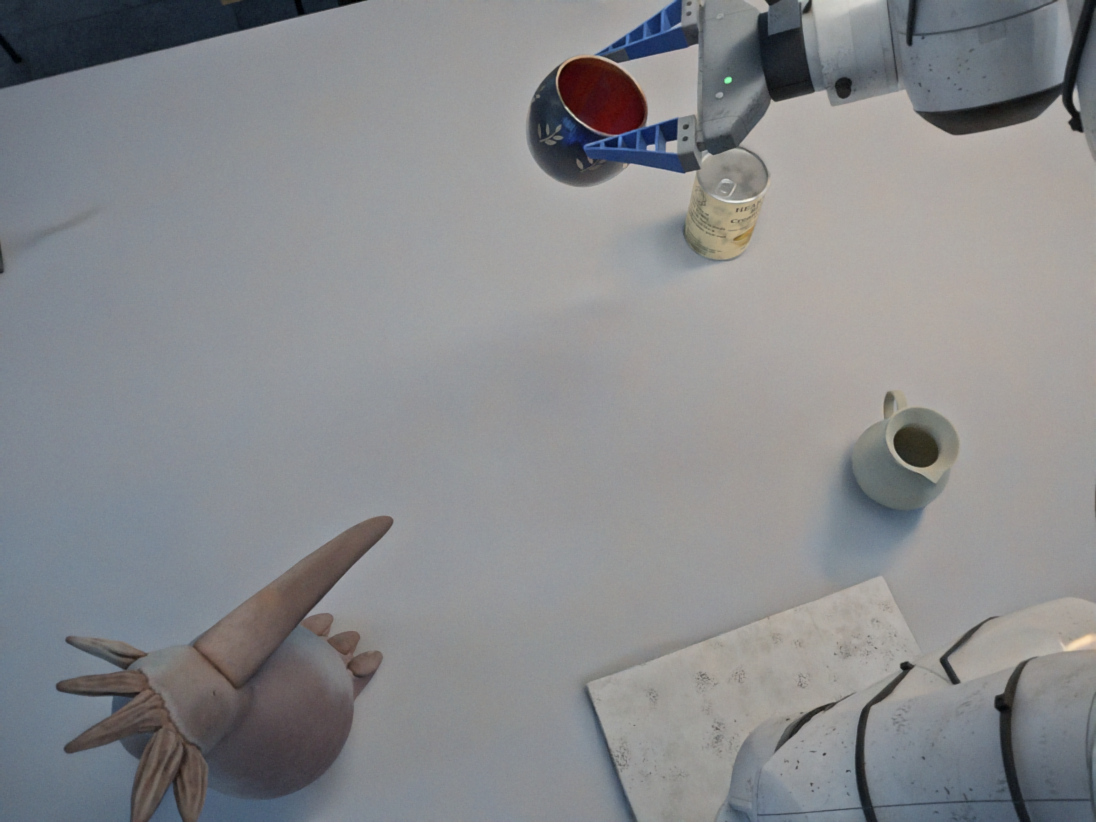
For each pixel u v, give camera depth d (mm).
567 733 864
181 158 1165
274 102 1206
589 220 1124
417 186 1146
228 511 959
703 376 1030
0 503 962
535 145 730
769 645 883
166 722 617
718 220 1033
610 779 846
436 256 1100
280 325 1058
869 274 1090
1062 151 1173
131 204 1133
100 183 1147
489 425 1003
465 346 1046
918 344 1049
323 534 948
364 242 1109
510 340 1050
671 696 862
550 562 936
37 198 1137
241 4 2554
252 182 1148
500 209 1131
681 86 1221
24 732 863
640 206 1134
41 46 2482
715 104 652
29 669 888
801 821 474
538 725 867
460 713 871
